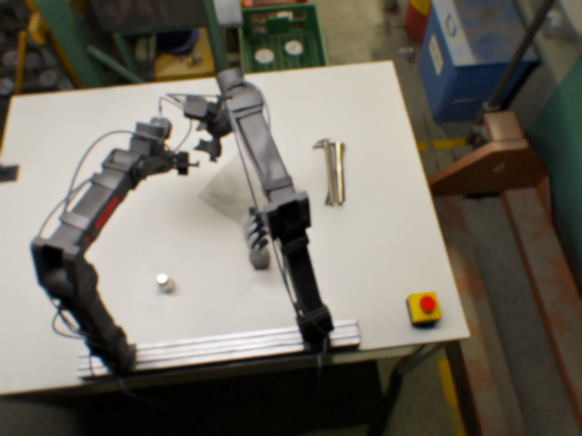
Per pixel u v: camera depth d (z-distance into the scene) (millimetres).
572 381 1731
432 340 1154
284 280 963
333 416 1766
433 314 1129
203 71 2250
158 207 1335
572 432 1730
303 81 1543
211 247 1276
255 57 2442
